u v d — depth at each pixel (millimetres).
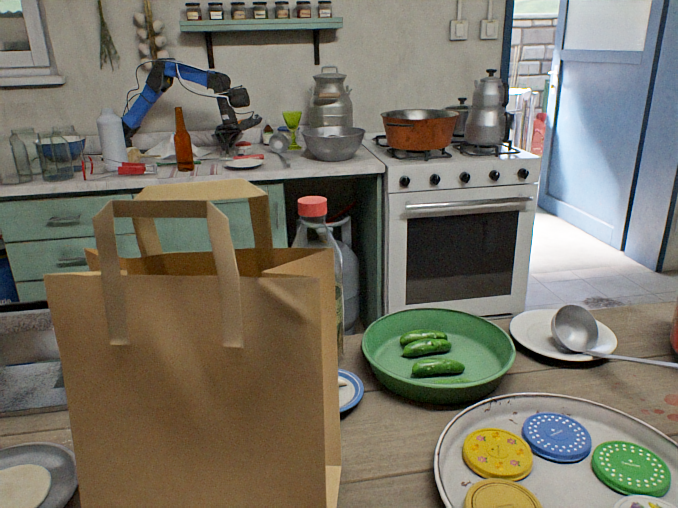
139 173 1911
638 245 3228
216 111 2410
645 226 3155
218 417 513
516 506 588
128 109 2196
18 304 818
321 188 2616
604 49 3416
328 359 579
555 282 3020
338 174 1972
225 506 535
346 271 2301
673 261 3114
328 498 602
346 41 2393
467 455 661
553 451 664
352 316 2401
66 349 504
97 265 546
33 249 1907
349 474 655
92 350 501
